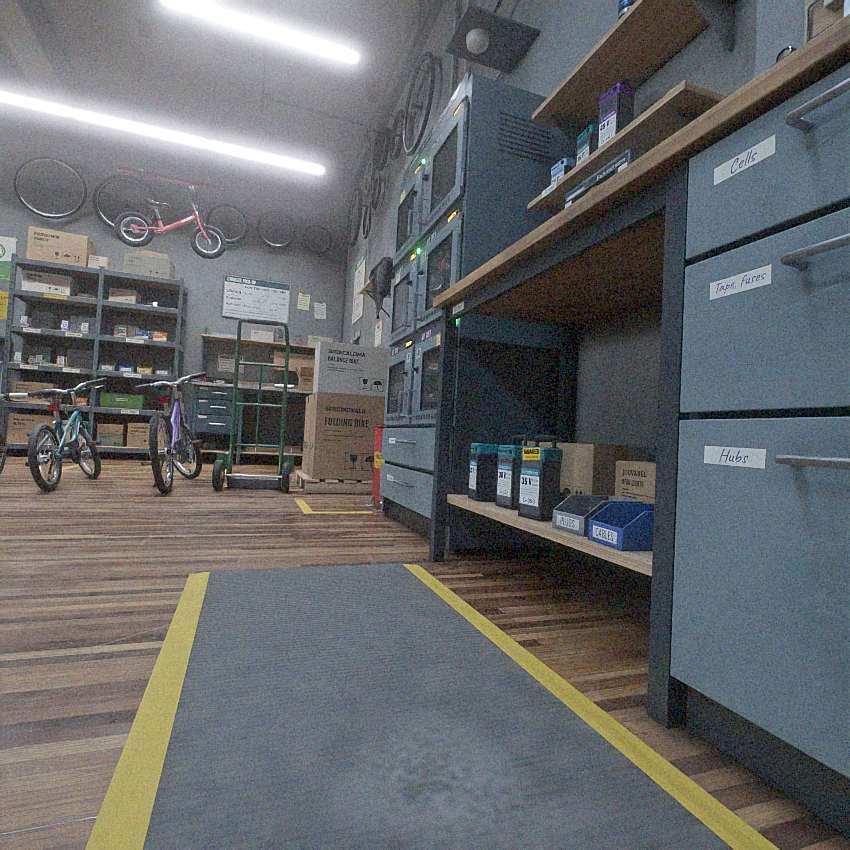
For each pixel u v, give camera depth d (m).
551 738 0.683
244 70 4.902
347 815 0.525
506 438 1.821
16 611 1.035
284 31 3.676
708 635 0.660
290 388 5.708
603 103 1.538
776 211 0.608
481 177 1.798
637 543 0.916
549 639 1.037
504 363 1.822
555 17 2.133
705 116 0.693
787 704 0.561
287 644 0.938
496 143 1.821
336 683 0.801
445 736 0.674
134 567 1.394
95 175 5.650
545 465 1.219
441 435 1.647
